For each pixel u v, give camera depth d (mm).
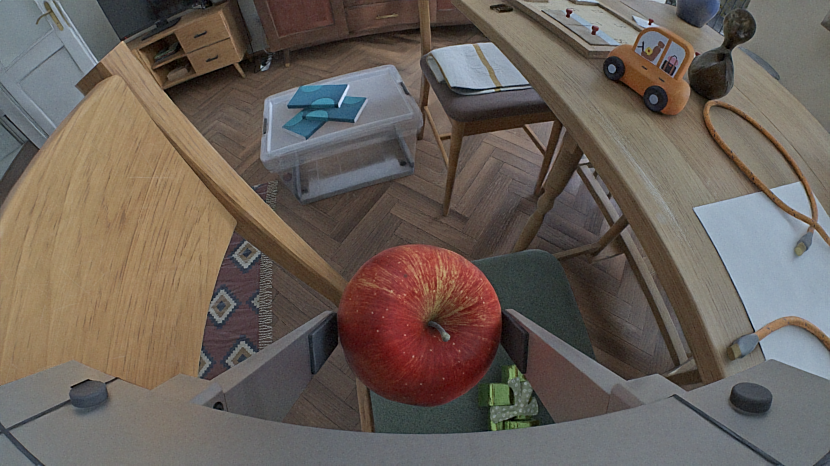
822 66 491
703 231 166
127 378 104
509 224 1046
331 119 929
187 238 168
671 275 160
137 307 122
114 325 104
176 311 152
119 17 1190
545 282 450
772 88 312
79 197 89
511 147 1253
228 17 1443
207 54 1517
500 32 333
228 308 919
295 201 1155
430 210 1095
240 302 930
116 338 104
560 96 253
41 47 955
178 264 158
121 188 114
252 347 849
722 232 163
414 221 1074
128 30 1288
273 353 76
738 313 131
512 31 335
